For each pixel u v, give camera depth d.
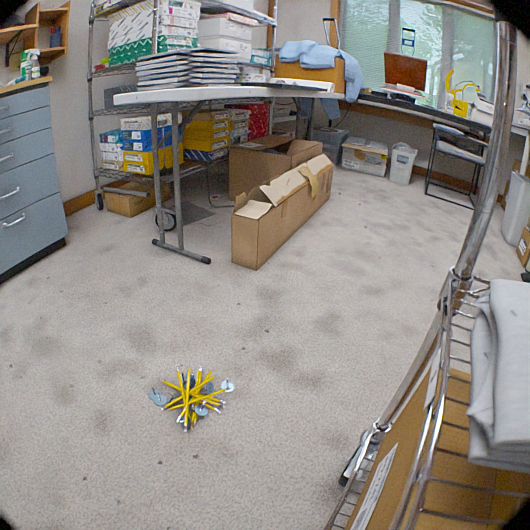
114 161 1.652
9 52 0.978
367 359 0.959
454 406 0.324
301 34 2.914
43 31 1.091
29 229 1.212
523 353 0.152
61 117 1.518
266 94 1.214
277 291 1.249
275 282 1.299
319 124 3.417
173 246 1.458
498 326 0.187
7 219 1.084
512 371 0.152
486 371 0.196
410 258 1.517
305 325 1.091
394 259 1.499
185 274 1.320
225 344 1.003
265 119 2.214
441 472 0.250
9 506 0.415
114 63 1.302
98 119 1.777
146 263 1.379
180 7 1.108
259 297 1.213
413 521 0.124
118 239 1.561
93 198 1.974
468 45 2.070
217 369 0.915
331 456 0.680
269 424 0.763
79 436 0.662
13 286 1.170
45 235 1.309
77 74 1.470
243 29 1.568
